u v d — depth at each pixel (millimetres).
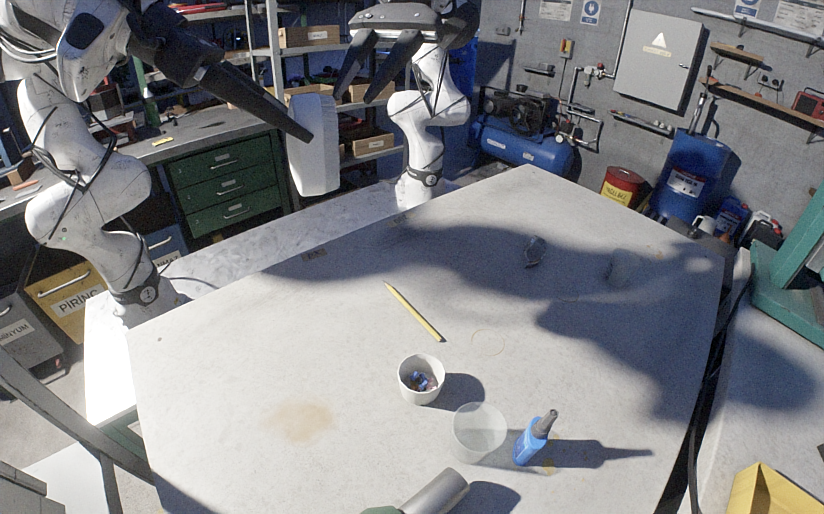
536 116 2387
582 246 693
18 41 276
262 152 1354
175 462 294
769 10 1138
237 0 3442
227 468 302
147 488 793
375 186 1242
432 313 522
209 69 214
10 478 154
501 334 490
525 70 2676
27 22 157
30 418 851
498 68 2873
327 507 284
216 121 1311
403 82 5477
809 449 241
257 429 347
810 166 1286
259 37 3929
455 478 277
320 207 1101
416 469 325
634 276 612
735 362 370
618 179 2121
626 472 308
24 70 326
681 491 602
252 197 1426
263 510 272
